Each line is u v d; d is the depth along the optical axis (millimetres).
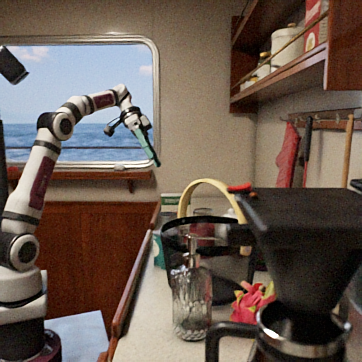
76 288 2049
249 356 396
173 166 1928
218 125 1886
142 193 1958
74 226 1989
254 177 1916
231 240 353
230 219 952
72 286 2053
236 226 361
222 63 1834
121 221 1981
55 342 822
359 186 411
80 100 881
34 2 1813
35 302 740
